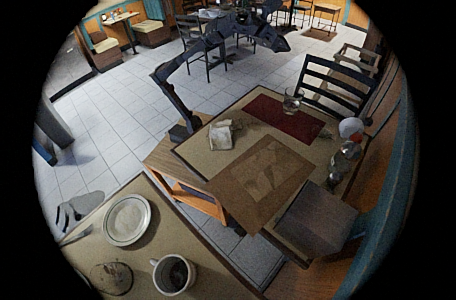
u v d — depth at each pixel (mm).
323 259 451
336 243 290
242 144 670
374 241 222
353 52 2854
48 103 1525
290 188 542
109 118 2041
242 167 601
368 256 210
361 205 449
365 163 679
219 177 583
